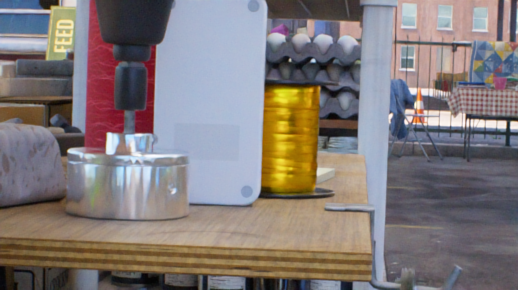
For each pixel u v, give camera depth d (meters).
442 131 14.312
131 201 0.774
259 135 0.880
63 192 0.873
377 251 1.650
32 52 10.056
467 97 13.385
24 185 0.824
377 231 1.648
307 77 2.655
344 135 2.786
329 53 2.616
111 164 0.772
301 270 0.684
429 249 6.483
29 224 0.736
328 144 1.841
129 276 1.795
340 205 0.888
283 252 0.683
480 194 9.710
